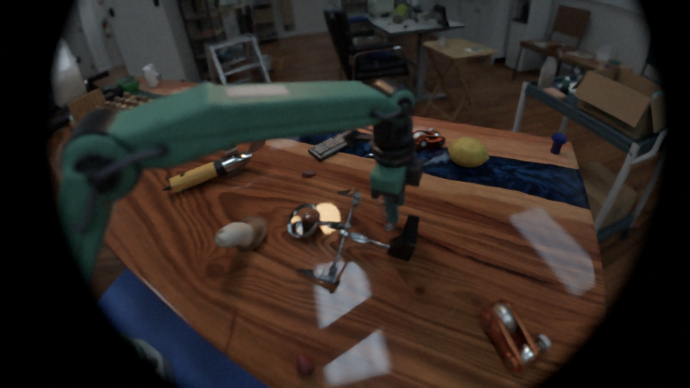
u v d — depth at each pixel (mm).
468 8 3742
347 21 2077
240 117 260
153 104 260
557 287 389
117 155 216
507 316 331
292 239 522
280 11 6029
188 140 241
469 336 350
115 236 536
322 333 372
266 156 774
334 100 304
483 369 310
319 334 370
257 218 543
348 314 394
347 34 2102
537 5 2885
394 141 389
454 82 3153
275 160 754
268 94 282
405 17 2725
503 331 314
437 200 583
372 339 360
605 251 1166
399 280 436
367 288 428
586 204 526
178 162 244
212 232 546
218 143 256
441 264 454
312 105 293
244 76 3941
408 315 386
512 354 299
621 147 853
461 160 639
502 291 400
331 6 2245
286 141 836
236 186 669
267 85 314
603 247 1187
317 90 318
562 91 1202
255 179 688
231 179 694
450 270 442
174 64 3130
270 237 529
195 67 3582
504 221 517
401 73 2342
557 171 624
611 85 917
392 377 316
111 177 216
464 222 526
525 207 541
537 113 2395
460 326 364
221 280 451
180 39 3195
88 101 1093
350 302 410
